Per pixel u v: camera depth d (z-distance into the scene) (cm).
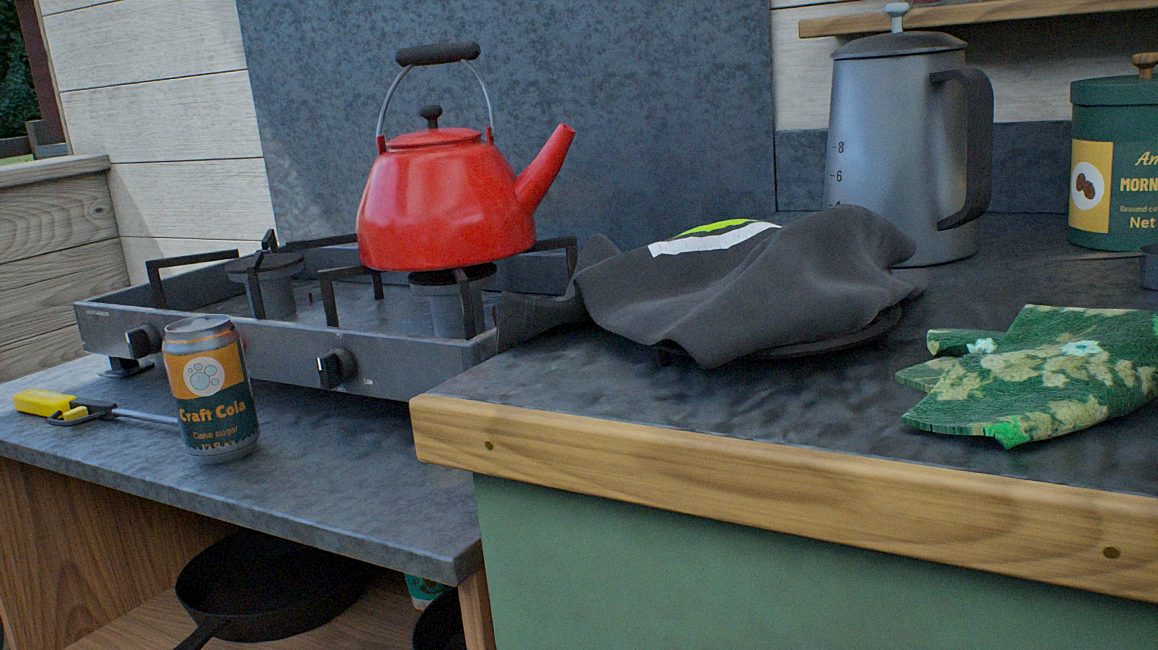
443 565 63.8
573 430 52.0
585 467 52.2
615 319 63.0
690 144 112.4
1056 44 90.1
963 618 45.4
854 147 78.0
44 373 116.8
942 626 46.1
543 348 66.1
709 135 110.8
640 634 56.8
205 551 132.3
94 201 178.5
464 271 97.5
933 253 77.2
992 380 47.5
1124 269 71.4
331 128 143.2
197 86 158.6
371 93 137.0
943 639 46.2
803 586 49.7
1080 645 42.7
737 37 105.7
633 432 50.1
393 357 83.9
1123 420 45.7
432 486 74.6
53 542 118.7
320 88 142.1
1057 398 44.7
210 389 80.7
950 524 41.9
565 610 59.6
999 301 66.5
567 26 116.7
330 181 146.6
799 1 101.9
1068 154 90.8
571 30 116.6
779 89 105.9
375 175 92.9
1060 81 90.8
